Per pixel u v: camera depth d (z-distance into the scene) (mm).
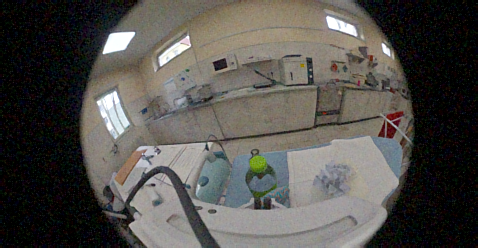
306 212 57
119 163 1013
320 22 916
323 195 206
